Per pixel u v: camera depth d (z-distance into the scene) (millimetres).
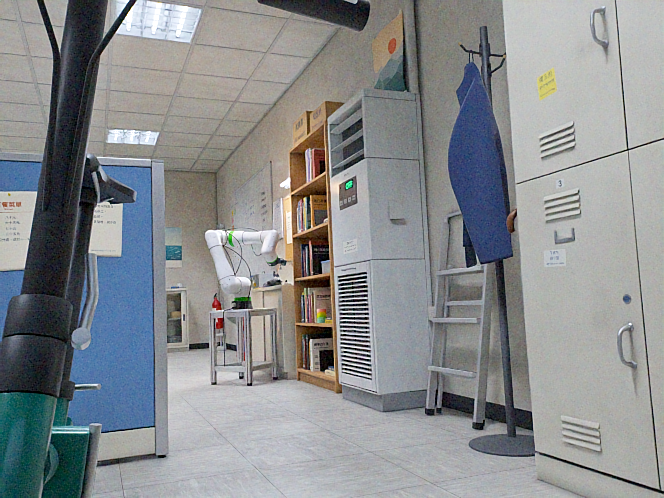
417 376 3176
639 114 1500
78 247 940
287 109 5685
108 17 4181
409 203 3265
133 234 2374
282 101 5833
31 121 6334
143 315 2357
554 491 1743
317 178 4092
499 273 2336
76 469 630
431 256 3270
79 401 2242
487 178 2263
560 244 1753
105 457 2257
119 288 2334
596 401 1633
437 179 3208
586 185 1660
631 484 1539
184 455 2359
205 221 8900
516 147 1931
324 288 4432
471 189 2297
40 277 443
